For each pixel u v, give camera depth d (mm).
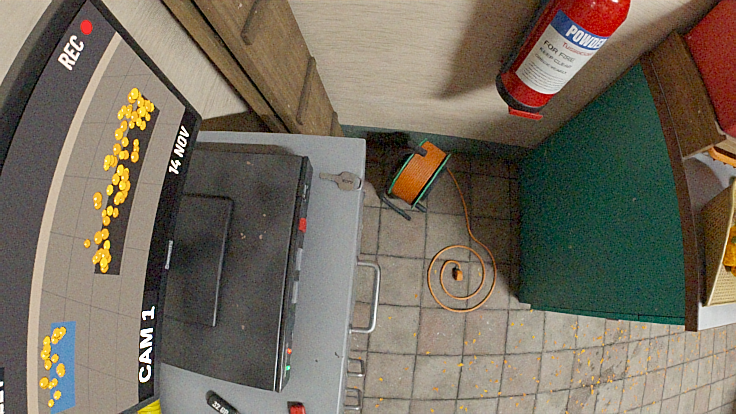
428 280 1164
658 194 498
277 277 291
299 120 668
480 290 1160
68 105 118
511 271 1178
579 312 750
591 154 766
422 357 1097
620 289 595
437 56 733
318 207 356
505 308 1141
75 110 124
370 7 595
